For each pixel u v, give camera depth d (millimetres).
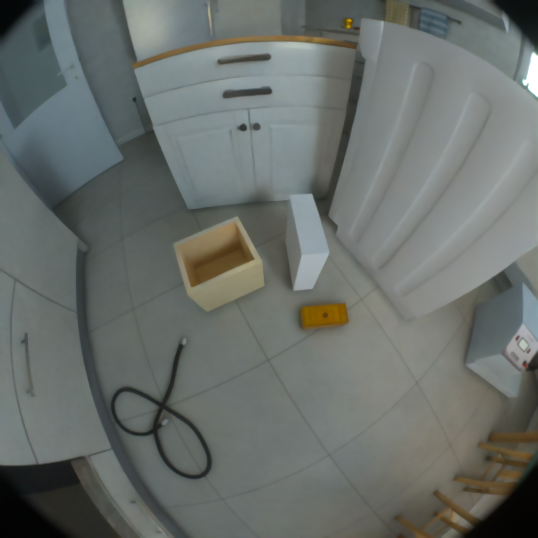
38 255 504
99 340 709
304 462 475
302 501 375
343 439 510
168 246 950
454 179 328
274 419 572
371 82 373
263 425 562
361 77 959
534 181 127
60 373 393
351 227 805
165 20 622
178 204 1094
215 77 503
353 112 1226
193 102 573
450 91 213
